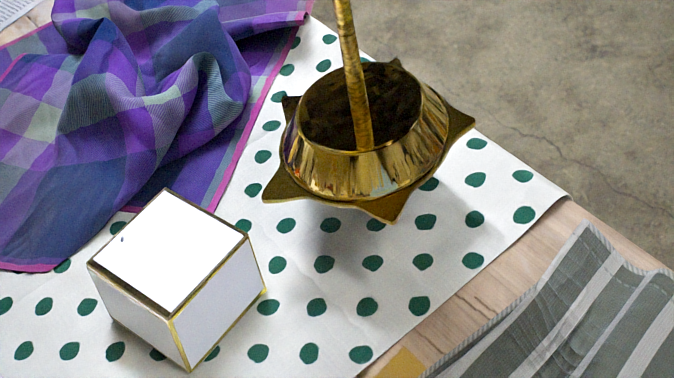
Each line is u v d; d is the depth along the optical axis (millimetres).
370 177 403
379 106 421
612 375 365
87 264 422
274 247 460
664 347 375
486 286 421
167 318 390
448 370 390
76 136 527
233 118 523
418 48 2061
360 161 403
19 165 543
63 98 565
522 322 377
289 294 437
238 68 535
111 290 417
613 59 1912
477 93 1917
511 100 1882
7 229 506
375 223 459
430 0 2183
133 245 424
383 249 446
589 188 1675
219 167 508
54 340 445
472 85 1938
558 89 1879
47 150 548
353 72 408
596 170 1703
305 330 420
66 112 525
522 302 379
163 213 435
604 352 372
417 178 409
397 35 2110
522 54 1978
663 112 1776
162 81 548
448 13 2133
